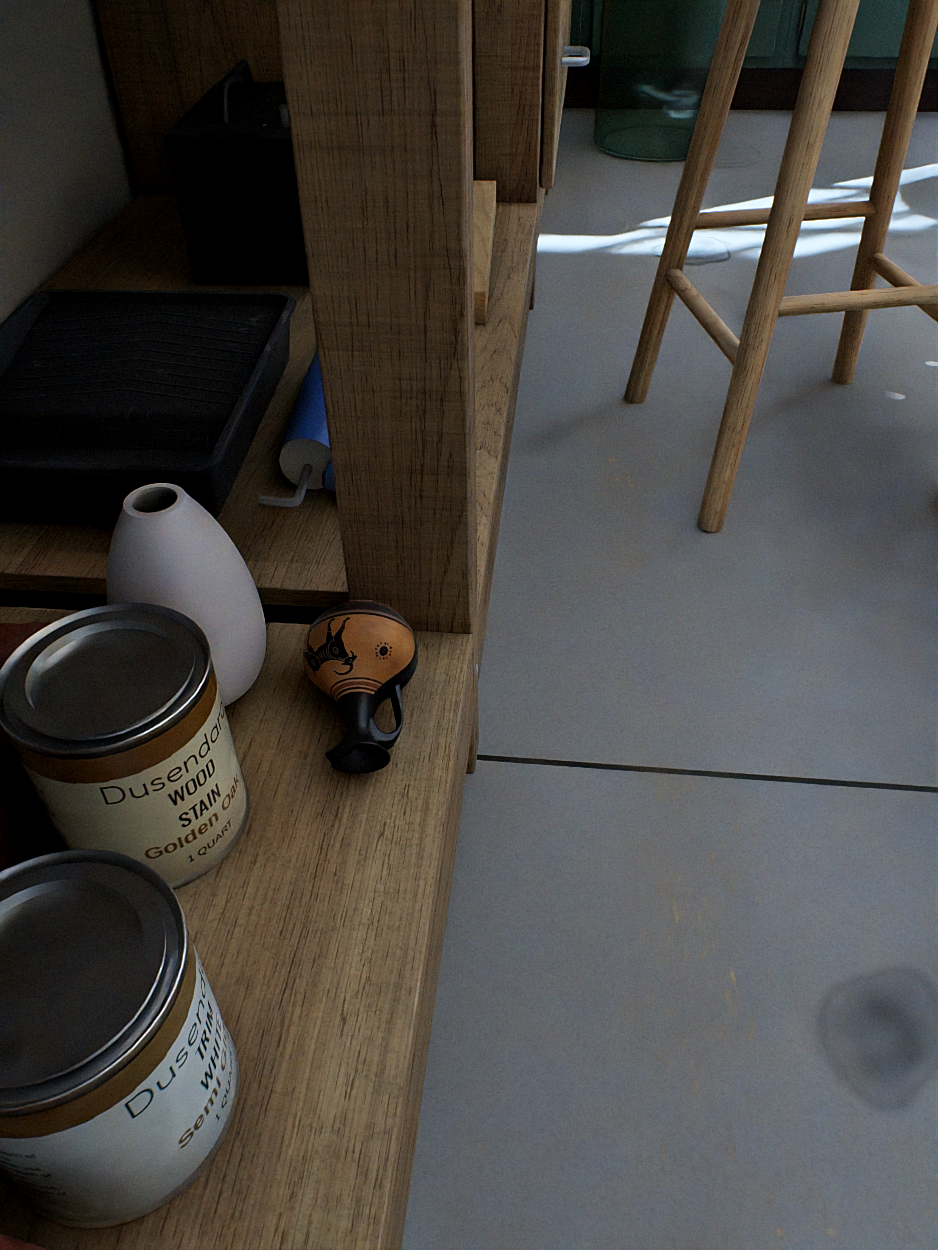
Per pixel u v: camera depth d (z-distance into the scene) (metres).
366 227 0.510
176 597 0.564
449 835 0.609
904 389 1.281
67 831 0.508
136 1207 0.411
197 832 0.525
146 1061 0.360
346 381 0.571
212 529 0.576
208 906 0.531
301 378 0.990
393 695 0.612
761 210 1.102
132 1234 0.412
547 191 1.872
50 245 1.223
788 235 0.872
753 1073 0.616
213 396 0.897
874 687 0.871
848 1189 0.566
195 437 0.880
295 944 0.513
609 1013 0.647
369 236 0.513
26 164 1.159
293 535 0.787
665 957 0.677
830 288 1.529
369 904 0.531
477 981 0.666
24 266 1.168
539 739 0.830
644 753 0.817
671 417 1.235
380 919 0.524
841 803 0.775
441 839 0.563
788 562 1.008
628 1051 0.628
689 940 0.687
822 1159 0.578
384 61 0.457
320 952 0.509
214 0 1.263
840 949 0.680
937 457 1.155
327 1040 0.474
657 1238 0.548
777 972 0.668
